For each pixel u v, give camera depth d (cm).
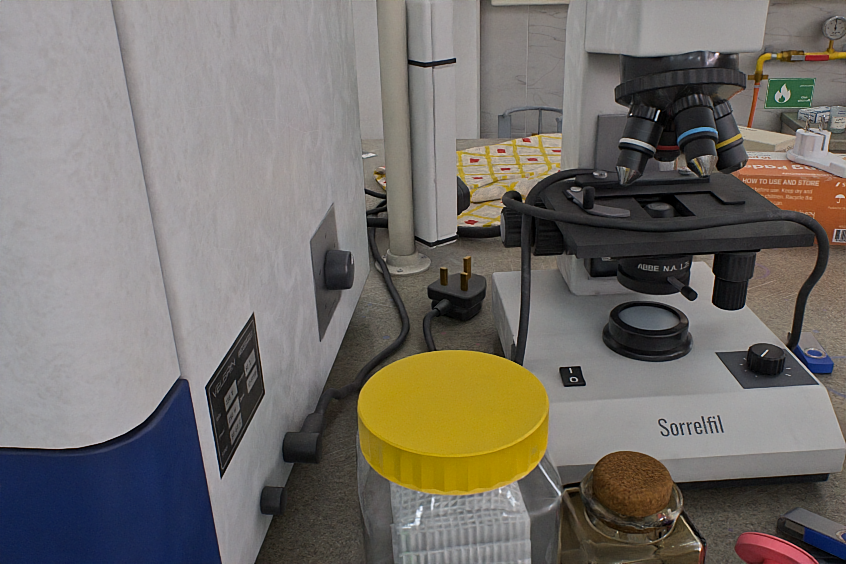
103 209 25.4
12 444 27.3
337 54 59.4
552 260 83.2
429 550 35.8
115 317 26.5
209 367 34.5
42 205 23.8
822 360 61.5
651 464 39.5
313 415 48.6
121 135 26.4
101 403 27.0
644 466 39.3
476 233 88.3
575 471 47.3
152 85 28.6
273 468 44.3
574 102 58.2
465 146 125.4
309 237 51.7
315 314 53.6
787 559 39.7
